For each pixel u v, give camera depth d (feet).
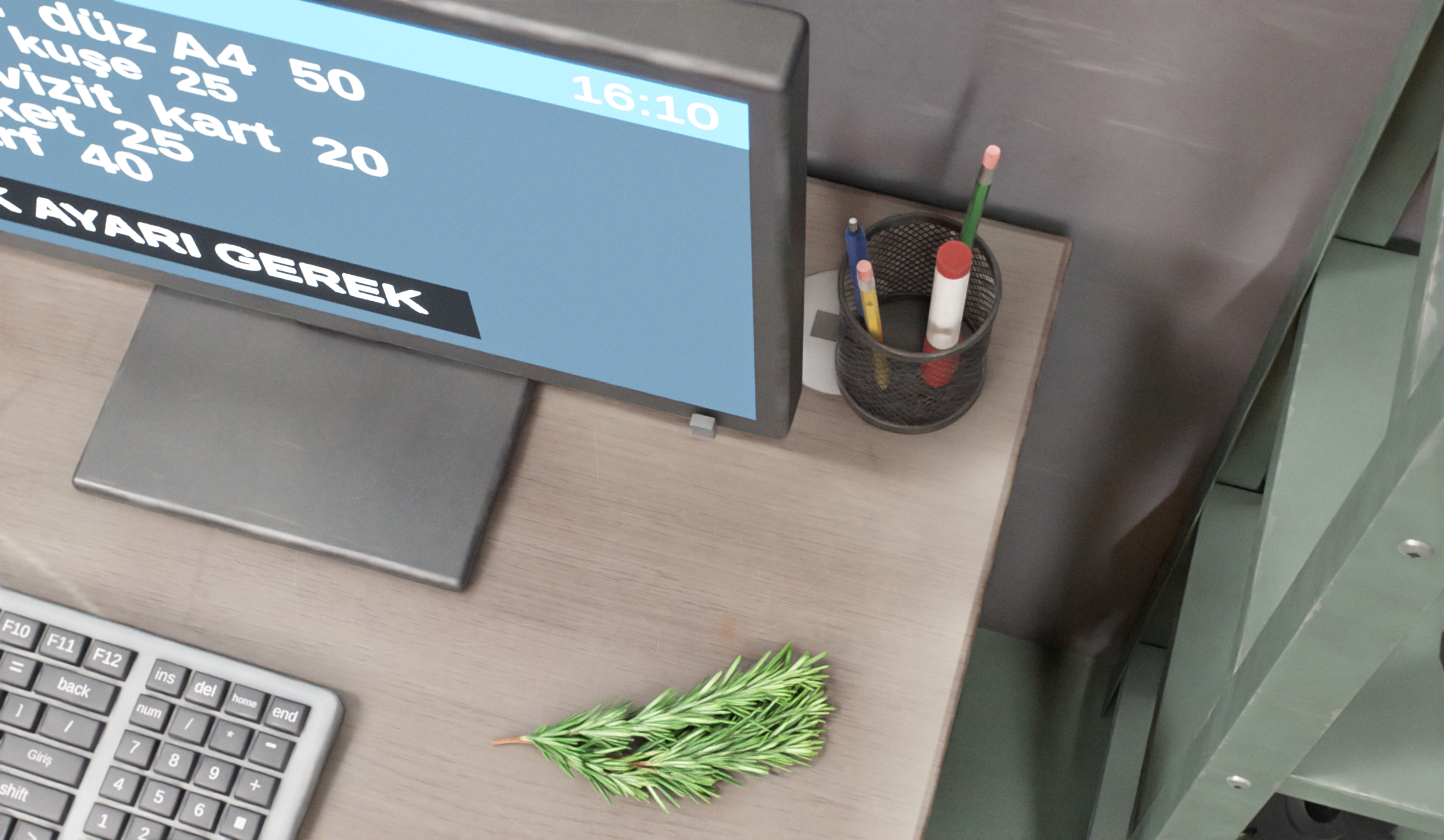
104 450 3.841
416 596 3.771
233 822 3.552
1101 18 3.503
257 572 3.795
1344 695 2.993
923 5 3.606
